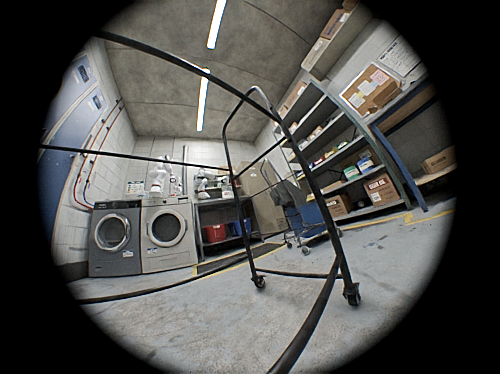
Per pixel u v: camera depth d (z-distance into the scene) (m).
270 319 0.288
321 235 1.155
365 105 1.084
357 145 1.092
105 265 0.752
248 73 1.864
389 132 0.875
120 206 1.106
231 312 0.362
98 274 0.668
